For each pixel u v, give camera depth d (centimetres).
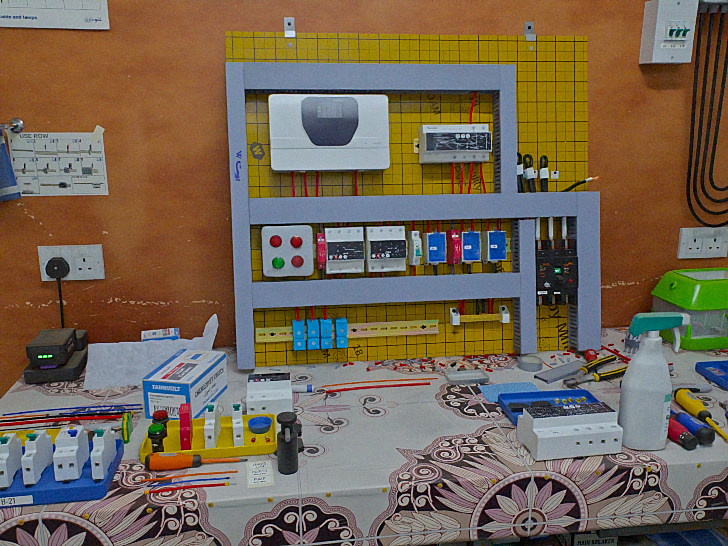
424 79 154.2
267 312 157.7
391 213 154.7
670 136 176.6
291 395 130.8
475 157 157.9
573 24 165.7
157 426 118.0
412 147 160.7
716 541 175.9
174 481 110.0
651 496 116.8
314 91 156.5
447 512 111.6
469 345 165.3
